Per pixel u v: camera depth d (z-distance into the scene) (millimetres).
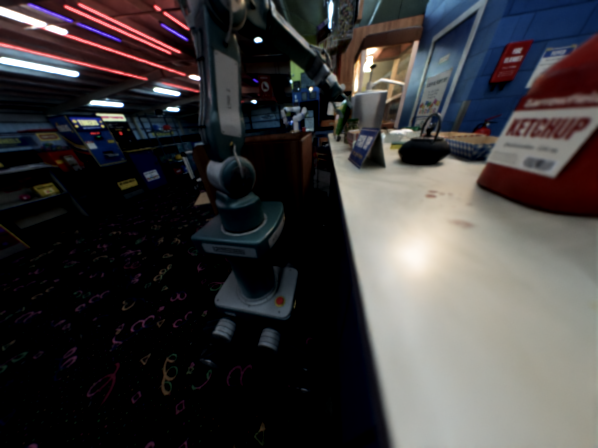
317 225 1662
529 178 219
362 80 1251
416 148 436
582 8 1280
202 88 364
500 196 258
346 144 954
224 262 1513
